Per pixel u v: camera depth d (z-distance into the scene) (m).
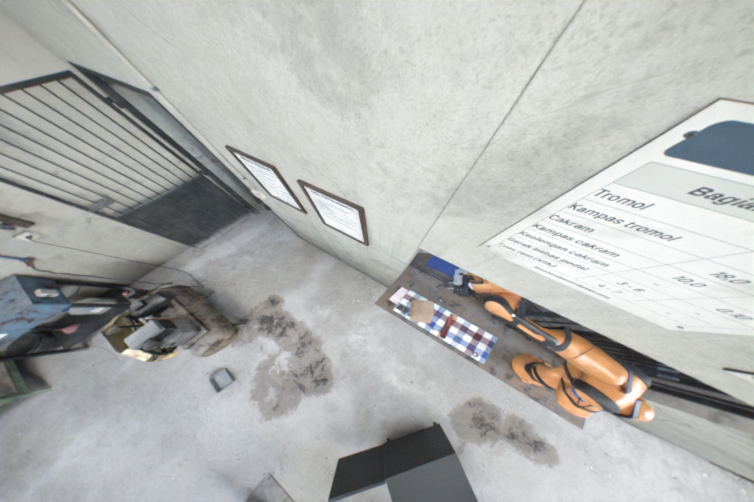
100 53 0.797
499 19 0.188
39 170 1.440
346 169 0.564
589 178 0.258
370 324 2.147
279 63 0.369
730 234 0.228
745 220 0.212
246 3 0.304
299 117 0.475
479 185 0.366
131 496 1.523
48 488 1.557
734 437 0.737
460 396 1.794
